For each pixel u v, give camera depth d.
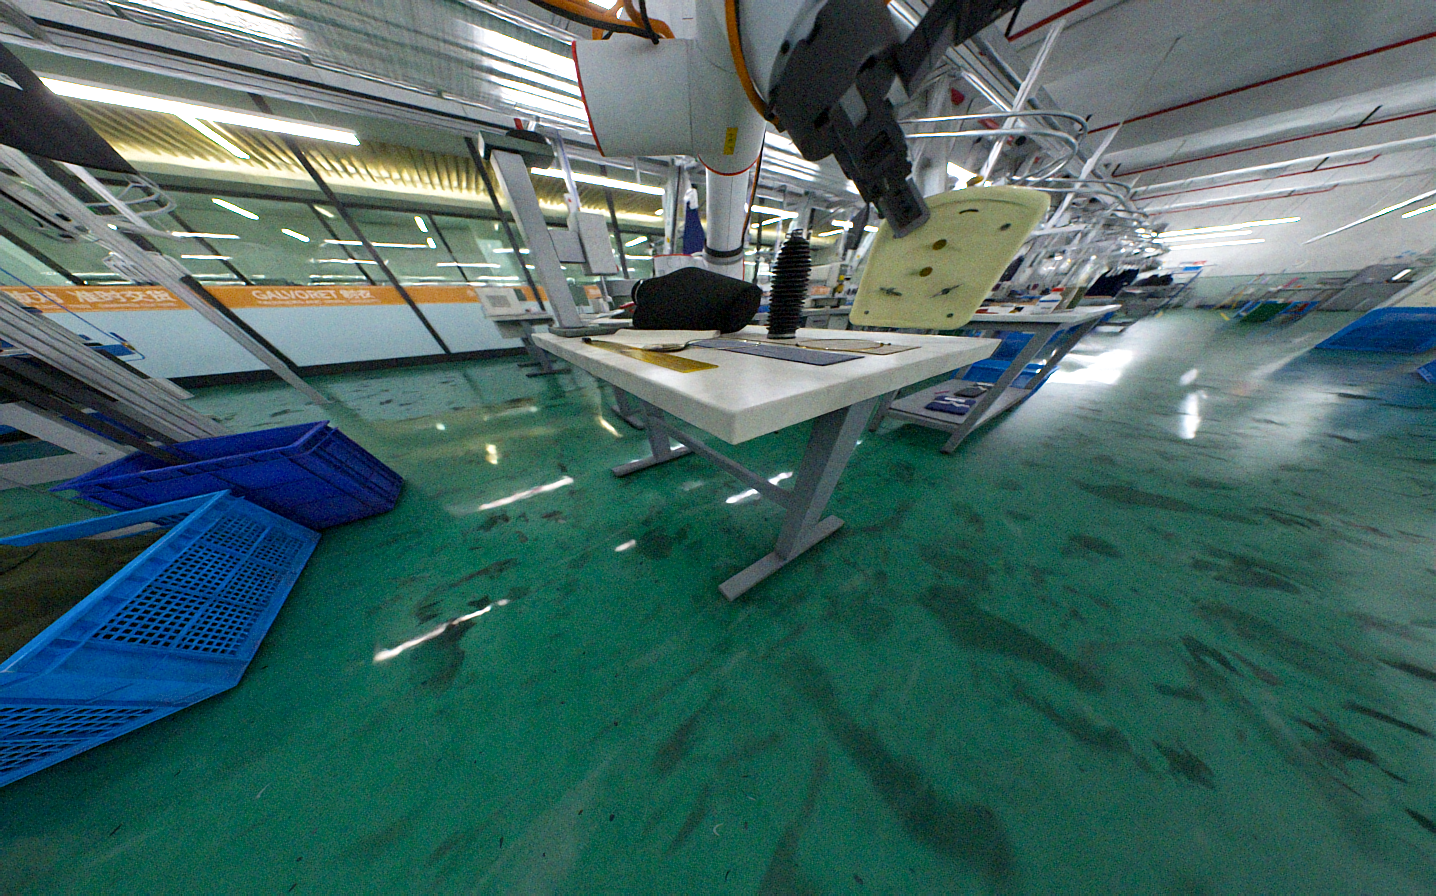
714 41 0.216
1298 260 8.556
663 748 0.480
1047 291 5.621
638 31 0.259
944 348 0.395
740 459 1.346
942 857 0.379
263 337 3.111
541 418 1.918
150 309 2.673
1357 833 0.387
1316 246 8.299
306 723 0.522
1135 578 0.736
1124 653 0.585
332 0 1.033
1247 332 4.467
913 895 0.356
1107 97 3.900
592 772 0.457
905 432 1.560
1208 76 3.569
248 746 0.497
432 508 1.079
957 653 0.594
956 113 3.607
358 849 0.398
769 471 1.245
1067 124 2.299
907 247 0.223
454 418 1.967
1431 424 1.466
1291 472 1.129
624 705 0.533
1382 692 0.518
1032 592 0.710
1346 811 0.403
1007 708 0.513
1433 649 0.576
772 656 0.599
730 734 0.493
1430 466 1.138
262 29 1.129
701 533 0.923
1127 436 1.441
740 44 0.196
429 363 3.980
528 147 0.511
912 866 0.374
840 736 0.487
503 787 0.446
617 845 0.395
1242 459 1.223
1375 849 0.375
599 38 0.305
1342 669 0.551
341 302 3.258
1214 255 9.442
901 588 0.729
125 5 1.031
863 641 0.620
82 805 0.442
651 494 1.119
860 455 1.348
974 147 2.355
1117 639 0.609
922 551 0.833
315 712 0.536
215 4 1.034
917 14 1.271
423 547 0.903
